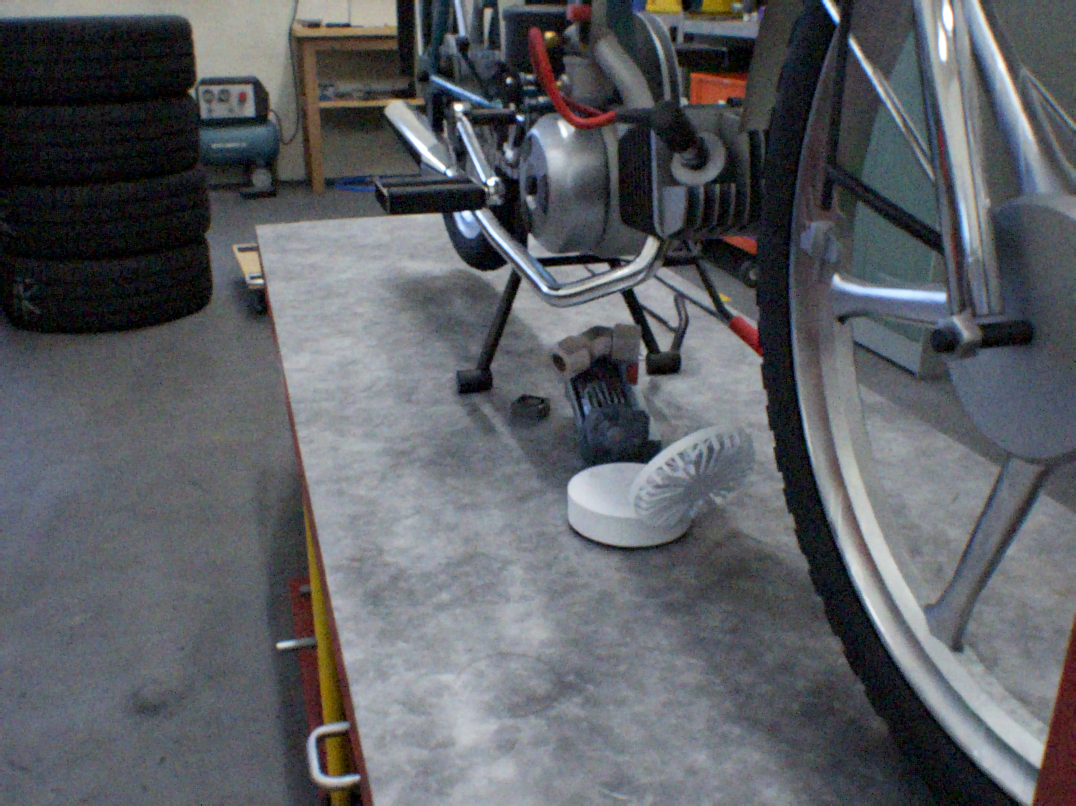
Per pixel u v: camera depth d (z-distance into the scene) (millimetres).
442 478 925
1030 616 716
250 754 1396
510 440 1005
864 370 2851
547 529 837
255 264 3473
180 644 1636
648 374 1181
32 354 2981
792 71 595
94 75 2902
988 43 472
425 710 621
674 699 633
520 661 669
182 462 2282
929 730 537
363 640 691
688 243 1015
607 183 854
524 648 683
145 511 2063
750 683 647
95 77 2909
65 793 1322
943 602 546
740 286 3684
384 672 658
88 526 2003
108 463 2276
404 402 1099
